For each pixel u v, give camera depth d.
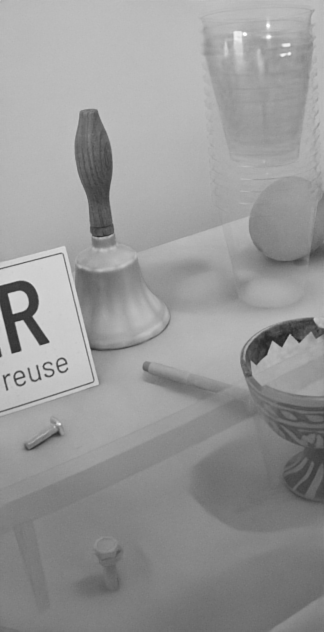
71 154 0.676
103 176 0.522
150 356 0.501
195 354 0.499
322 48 0.818
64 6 0.656
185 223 0.751
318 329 0.386
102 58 0.681
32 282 0.469
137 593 0.303
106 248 0.533
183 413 0.435
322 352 0.385
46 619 0.290
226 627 0.281
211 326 0.534
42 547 0.334
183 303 0.572
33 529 0.346
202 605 0.293
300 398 0.320
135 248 0.723
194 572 0.313
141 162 0.715
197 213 0.757
